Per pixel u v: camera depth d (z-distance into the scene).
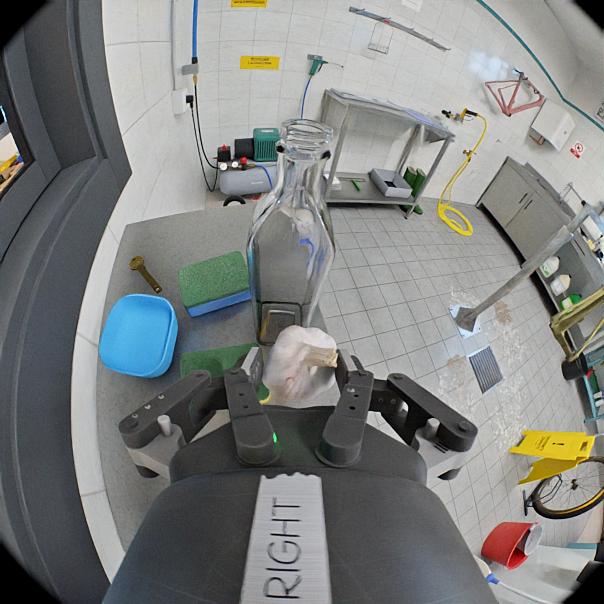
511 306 1.659
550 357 1.441
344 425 0.065
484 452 0.965
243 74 0.947
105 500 0.131
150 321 0.263
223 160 1.219
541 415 1.115
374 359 1.210
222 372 0.227
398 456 0.058
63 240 0.170
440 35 0.756
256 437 0.058
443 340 1.343
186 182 0.910
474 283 1.693
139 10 0.138
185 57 0.580
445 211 2.225
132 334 0.248
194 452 0.056
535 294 1.873
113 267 0.298
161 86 0.426
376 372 1.173
